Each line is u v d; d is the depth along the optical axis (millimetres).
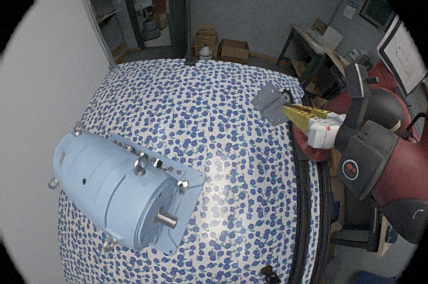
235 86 568
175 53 1205
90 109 489
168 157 431
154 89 538
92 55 417
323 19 869
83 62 377
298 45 1472
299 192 394
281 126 505
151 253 312
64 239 253
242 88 567
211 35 1464
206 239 345
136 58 1759
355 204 765
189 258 318
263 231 359
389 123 103
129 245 155
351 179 88
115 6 924
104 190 156
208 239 345
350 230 711
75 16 177
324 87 1377
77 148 182
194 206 370
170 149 441
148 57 1761
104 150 206
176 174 367
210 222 365
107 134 446
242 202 392
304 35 982
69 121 391
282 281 281
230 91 554
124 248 304
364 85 75
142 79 563
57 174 158
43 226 181
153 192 184
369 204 584
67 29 183
